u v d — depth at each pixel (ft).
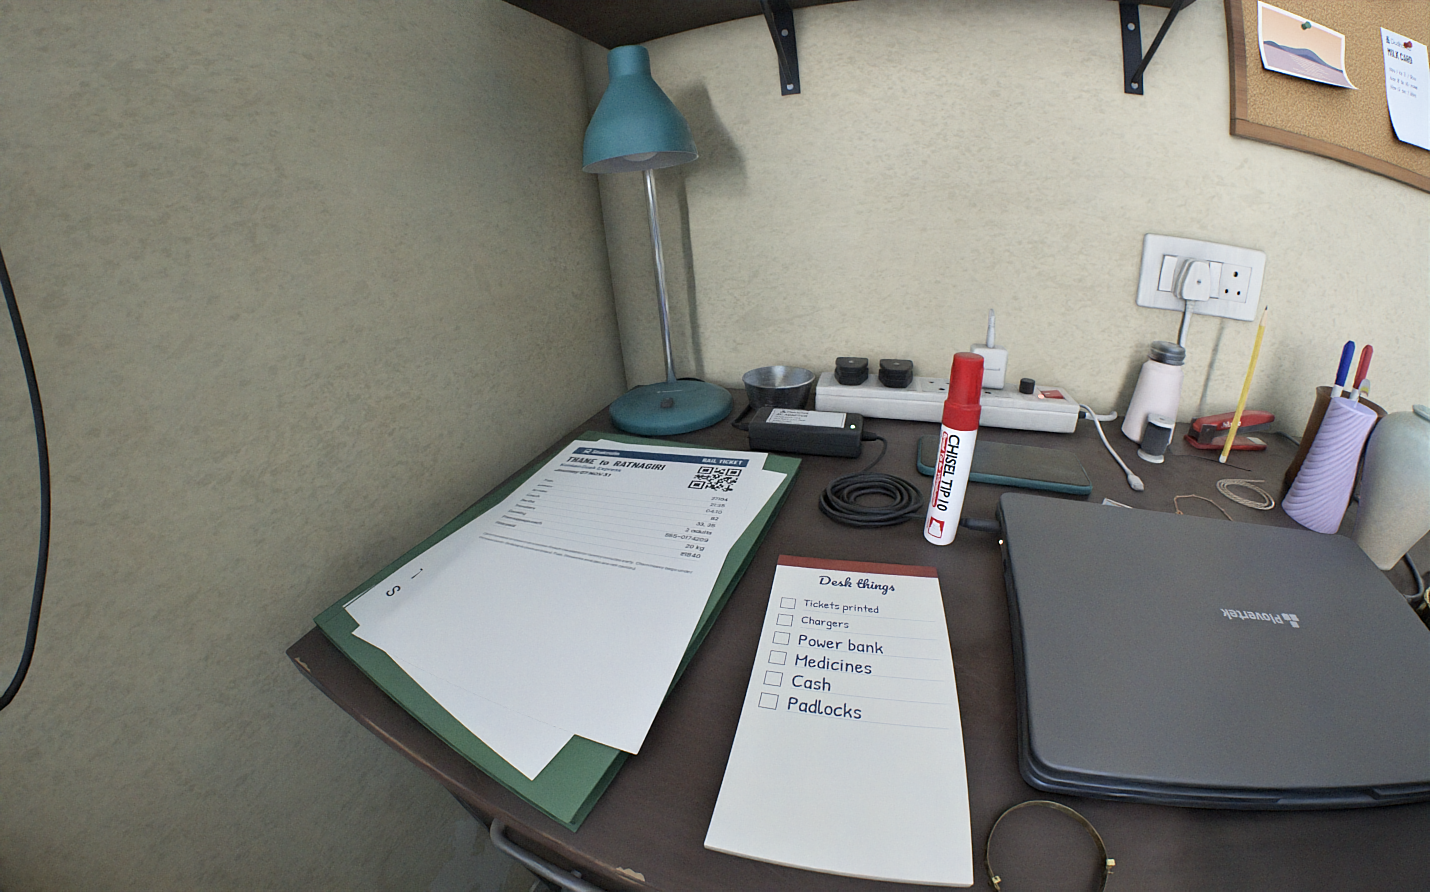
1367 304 0.795
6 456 0.396
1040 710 0.521
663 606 0.876
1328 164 0.714
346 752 1.090
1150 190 1.167
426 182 1.234
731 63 1.600
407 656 0.787
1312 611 0.454
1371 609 0.378
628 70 1.269
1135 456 1.178
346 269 1.056
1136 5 0.873
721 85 1.659
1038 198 1.383
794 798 0.534
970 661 0.697
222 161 0.701
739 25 1.510
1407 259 0.604
